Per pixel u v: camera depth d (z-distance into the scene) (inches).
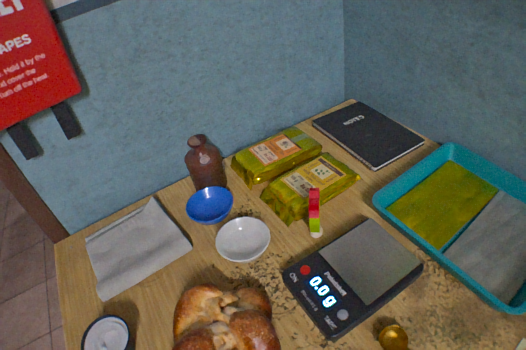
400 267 15.32
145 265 18.22
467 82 19.33
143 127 22.60
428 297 14.84
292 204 19.96
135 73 20.21
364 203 20.58
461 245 16.46
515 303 13.03
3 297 56.00
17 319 51.71
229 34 22.35
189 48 21.34
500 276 14.48
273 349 12.55
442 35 19.32
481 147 20.54
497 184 19.30
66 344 15.39
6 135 17.24
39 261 62.73
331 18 26.30
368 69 27.52
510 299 13.45
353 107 29.01
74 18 16.25
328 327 13.93
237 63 24.01
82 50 17.50
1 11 12.95
